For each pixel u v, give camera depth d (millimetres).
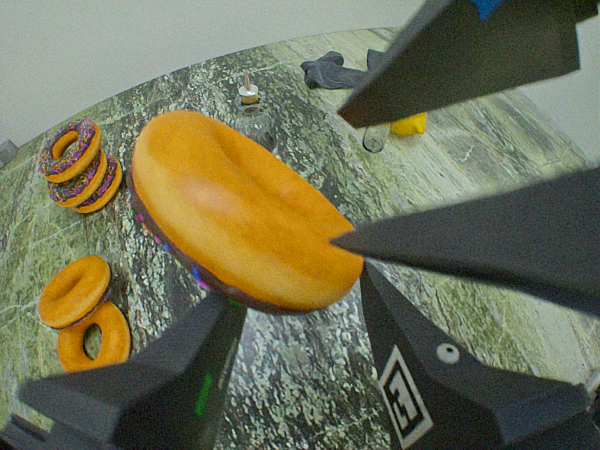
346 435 194
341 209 322
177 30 429
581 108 378
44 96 366
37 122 393
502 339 234
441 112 431
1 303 230
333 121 405
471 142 394
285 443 190
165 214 57
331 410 208
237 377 223
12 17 222
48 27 278
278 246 60
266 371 227
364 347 240
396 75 62
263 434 194
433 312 256
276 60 508
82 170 265
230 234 56
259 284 60
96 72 403
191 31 445
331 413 206
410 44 54
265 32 523
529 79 56
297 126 398
